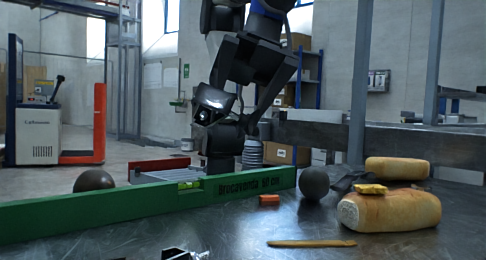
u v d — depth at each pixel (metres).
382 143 1.282
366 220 0.571
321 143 1.468
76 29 12.630
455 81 4.067
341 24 5.097
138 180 2.646
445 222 0.650
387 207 0.578
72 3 7.939
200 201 0.682
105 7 8.409
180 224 0.580
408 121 2.326
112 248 0.476
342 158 4.371
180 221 0.594
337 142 1.414
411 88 4.418
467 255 0.504
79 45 12.451
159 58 8.660
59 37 13.971
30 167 5.107
